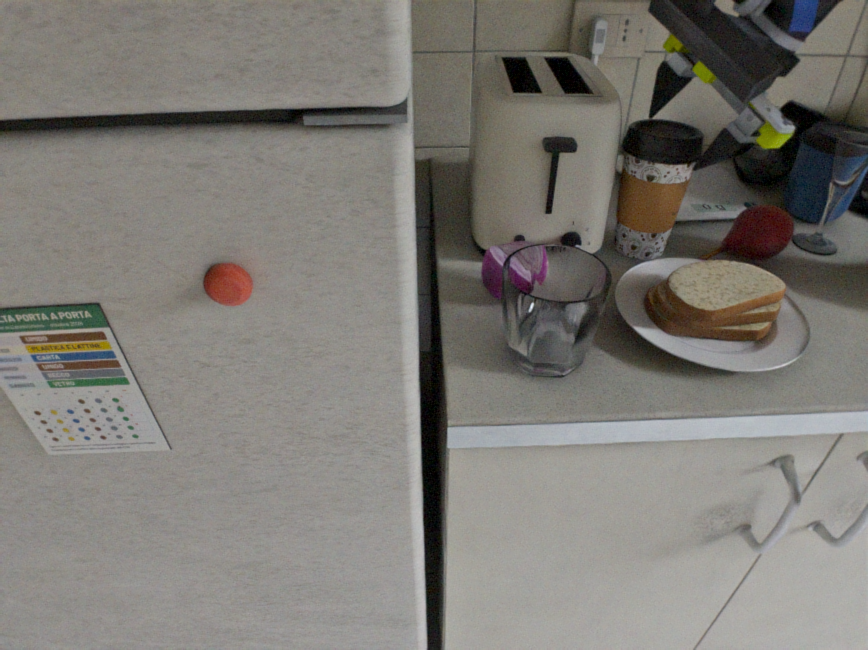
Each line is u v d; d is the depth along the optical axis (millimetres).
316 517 520
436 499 1067
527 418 493
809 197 744
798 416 501
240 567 572
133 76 279
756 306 555
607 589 728
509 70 750
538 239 660
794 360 521
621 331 586
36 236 332
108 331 376
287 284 361
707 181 840
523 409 500
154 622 645
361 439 455
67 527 521
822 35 857
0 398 414
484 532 632
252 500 501
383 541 549
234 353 395
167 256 345
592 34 827
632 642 839
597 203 637
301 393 421
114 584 589
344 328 384
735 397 509
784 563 709
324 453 464
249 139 304
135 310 369
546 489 586
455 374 536
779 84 903
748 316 553
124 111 293
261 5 262
